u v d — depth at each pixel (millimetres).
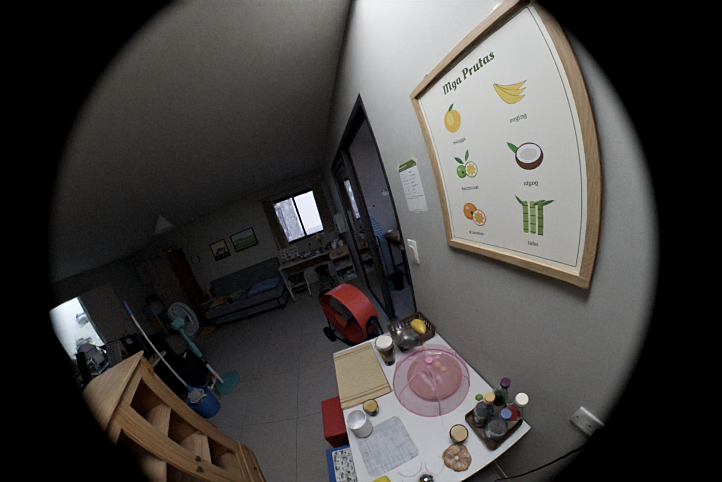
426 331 890
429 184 565
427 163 528
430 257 732
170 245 3129
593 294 152
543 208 223
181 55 323
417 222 742
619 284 106
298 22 421
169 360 1274
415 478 277
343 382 731
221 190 2370
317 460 751
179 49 292
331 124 1483
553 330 239
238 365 1875
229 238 3465
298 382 1504
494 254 372
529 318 306
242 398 1353
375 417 528
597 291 145
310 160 2770
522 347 332
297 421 1081
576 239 173
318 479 618
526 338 318
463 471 247
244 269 3501
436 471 278
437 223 604
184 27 222
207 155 1244
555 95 120
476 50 187
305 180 3569
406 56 356
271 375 1648
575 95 91
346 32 523
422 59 318
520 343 339
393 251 3182
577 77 75
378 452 391
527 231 272
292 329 2469
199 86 537
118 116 345
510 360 378
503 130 240
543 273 246
